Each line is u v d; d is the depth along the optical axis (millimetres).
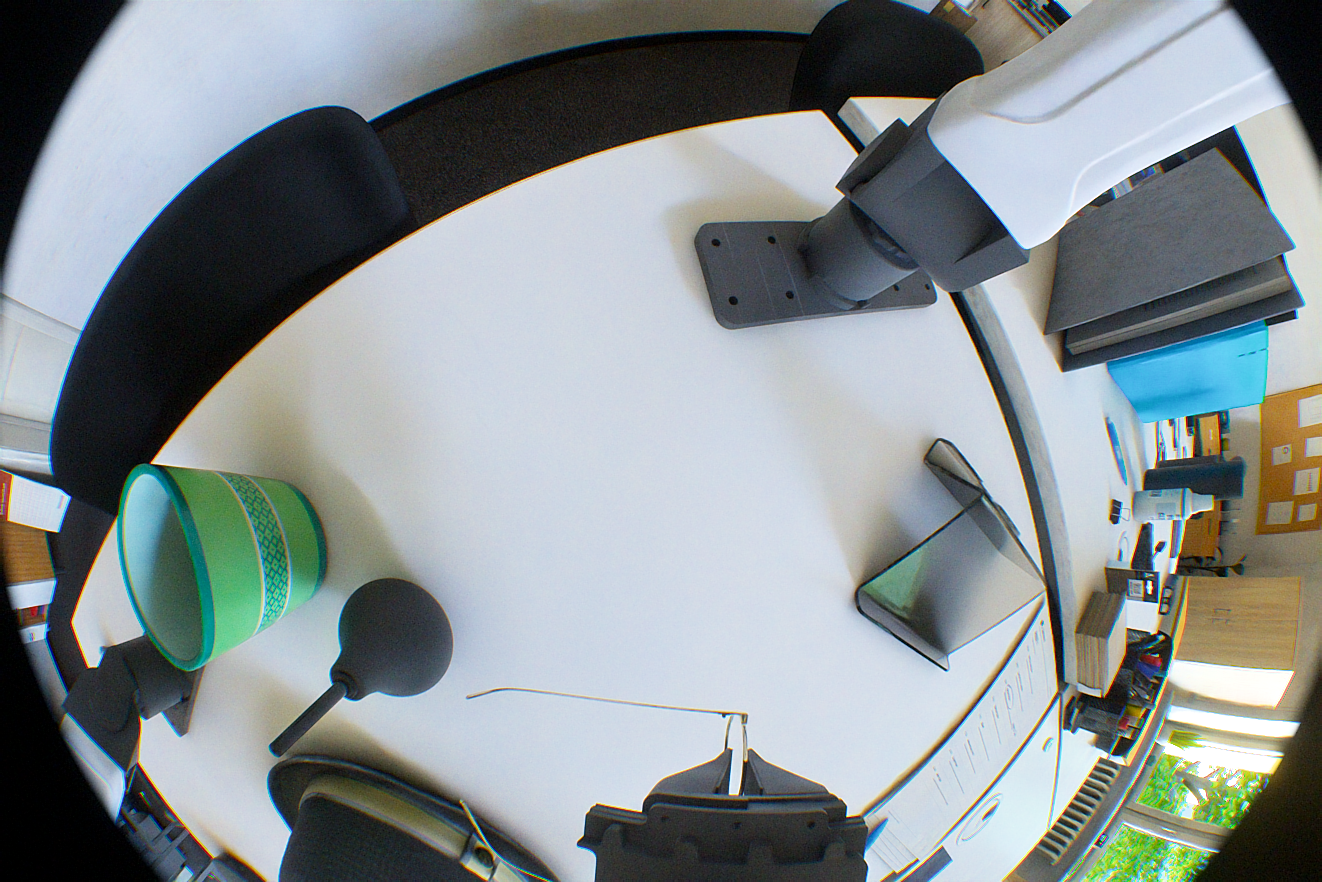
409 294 196
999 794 254
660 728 198
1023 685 274
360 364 185
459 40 726
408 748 158
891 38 268
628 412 218
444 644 150
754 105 1184
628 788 187
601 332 220
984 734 254
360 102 704
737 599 219
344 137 134
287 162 118
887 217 148
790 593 227
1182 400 283
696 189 247
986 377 295
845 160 288
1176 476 314
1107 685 233
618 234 230
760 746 210
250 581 93
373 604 133
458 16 638
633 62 1097
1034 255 320
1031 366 283
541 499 202
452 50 748
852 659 232
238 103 360
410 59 685
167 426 149
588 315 220
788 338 247
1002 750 260
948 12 1067
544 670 189
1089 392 323
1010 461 293
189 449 138
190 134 283
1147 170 658
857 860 53
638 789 188
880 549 246
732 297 231
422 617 145
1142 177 705
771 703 215
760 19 1138
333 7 350
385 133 862
